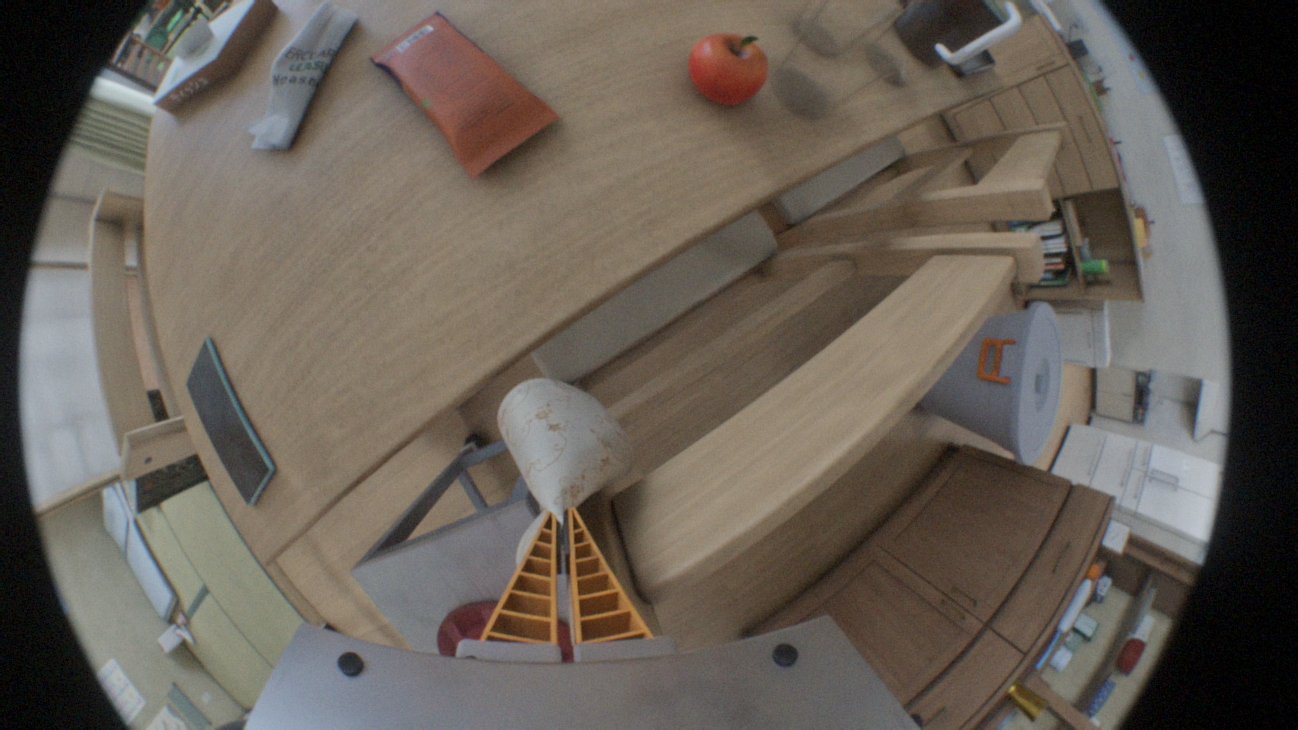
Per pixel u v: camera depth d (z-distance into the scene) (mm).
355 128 203
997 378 684
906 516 1106
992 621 519
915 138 1044
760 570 1154
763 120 243
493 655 72
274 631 947
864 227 421
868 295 1082
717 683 55
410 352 234
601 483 191
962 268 206
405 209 220
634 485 237
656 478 231
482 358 241
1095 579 301
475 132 201
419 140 214
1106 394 1393
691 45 227
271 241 203
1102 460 1001
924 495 1114
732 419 241
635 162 237
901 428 1168
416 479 975
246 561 901
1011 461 858
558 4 208
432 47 180
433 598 362
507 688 51
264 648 945
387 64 180
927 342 175
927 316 194
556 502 156
